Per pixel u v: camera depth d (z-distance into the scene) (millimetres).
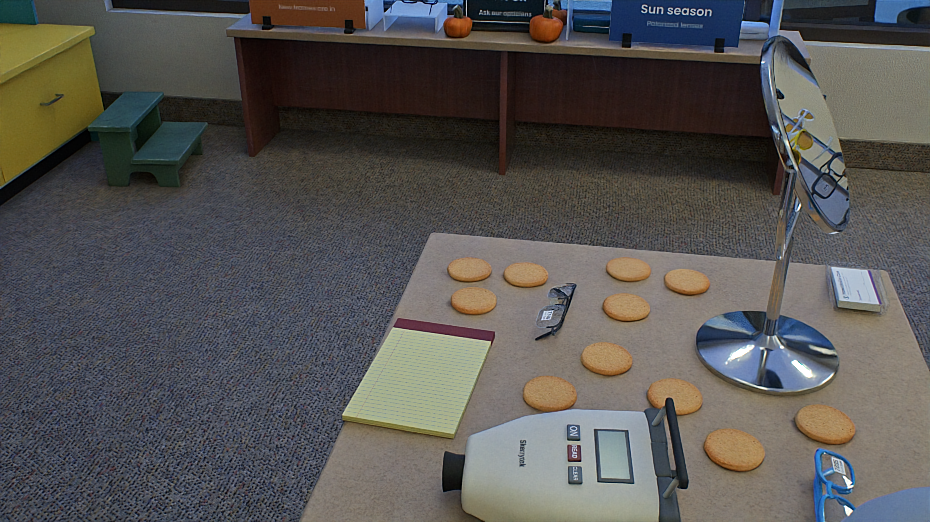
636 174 3390
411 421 1003
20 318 2564
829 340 1149
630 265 1299
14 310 2600
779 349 1101
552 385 1060
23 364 2376
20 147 3141
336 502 909
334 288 2698
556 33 3103
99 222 3068
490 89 3488
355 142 3664
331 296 2659
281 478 2009
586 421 925
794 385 1055
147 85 3819
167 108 3840
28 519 1906
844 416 1011
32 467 2041
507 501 843
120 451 2086
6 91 3045
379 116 3682
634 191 3264
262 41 3518
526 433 913
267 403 2234
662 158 3517
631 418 929
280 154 3562
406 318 1195
